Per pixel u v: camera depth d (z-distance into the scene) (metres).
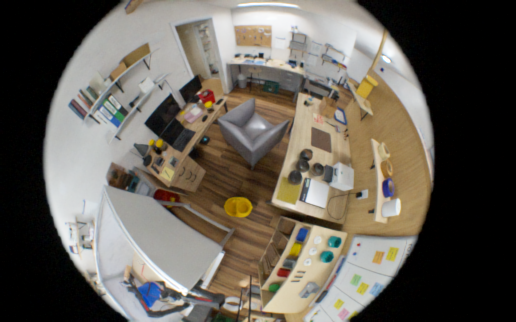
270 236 1.362
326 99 1.010
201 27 2.078
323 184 0.739
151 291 0.326
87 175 0.451
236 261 1.235
